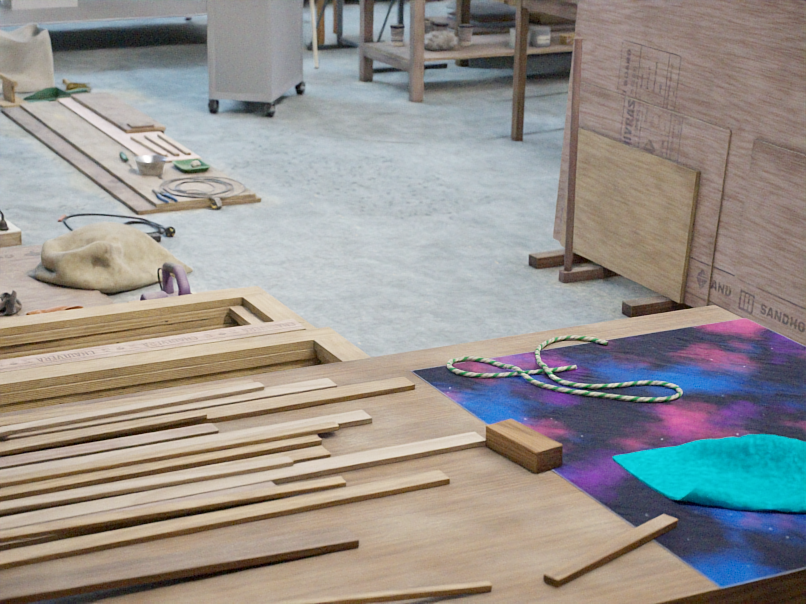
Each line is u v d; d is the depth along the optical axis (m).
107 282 5.953
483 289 6.139
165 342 4.919
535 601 2.217
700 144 5.754
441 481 2.552
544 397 2.901
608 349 3.134
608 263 6.237
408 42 9.744
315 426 2.718
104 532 2.388
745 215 5.554
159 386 4.747
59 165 7.792
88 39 10.989
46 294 5.889
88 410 2.789
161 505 2.432
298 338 4.924
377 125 8.696
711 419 2.819
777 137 5.413
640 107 6.046
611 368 3.040
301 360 4.923
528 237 6.788
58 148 8.030
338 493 2.499
